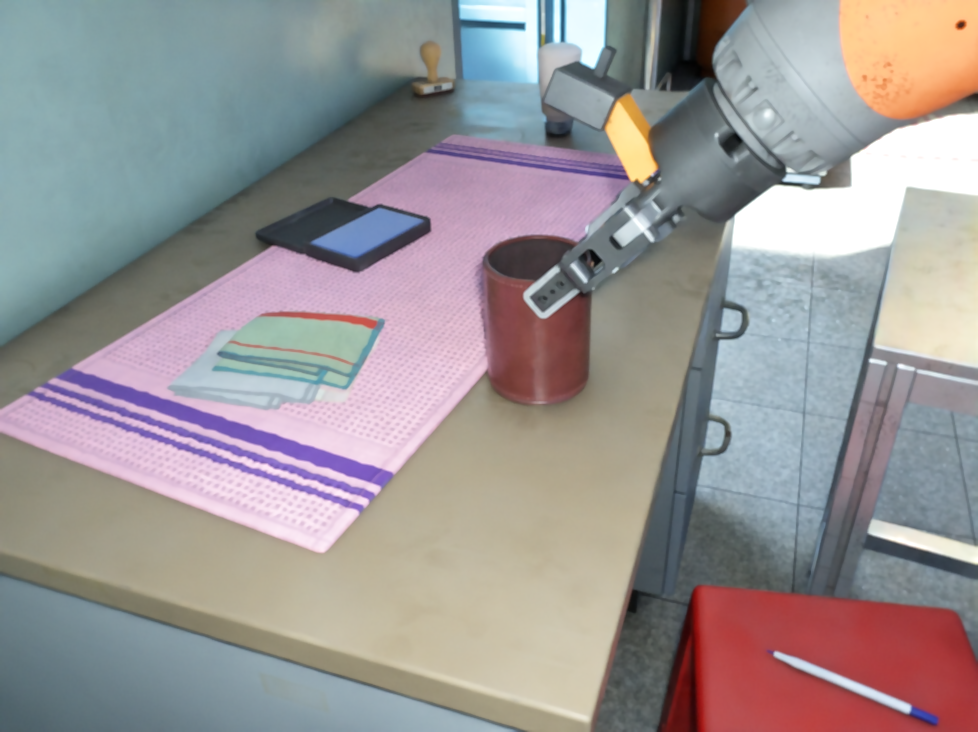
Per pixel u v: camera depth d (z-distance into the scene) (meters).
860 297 2.199
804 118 0.424
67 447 0.565
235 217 0.897
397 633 0.430
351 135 1.119
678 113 0.476
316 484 0.524
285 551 0.481
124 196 0.799
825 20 0.400
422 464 0.542
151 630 0.501
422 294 0.730
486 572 0.462
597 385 0.610
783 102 0.424
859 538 0.859
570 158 1.005
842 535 0.875
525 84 1.301
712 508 1.555
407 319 0.694
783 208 2.702
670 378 0.614
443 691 0.411
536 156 1.015
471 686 0.403
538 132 1.101
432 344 0.659
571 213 0.865
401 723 0.461
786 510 1.544
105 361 0.655
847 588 0.899
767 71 0.423
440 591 0.452
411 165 1.004
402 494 0.518
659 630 1.328
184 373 0.628
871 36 0.390
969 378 0.721
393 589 0.454
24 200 0.693
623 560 0.466
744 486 1.603
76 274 0.758
